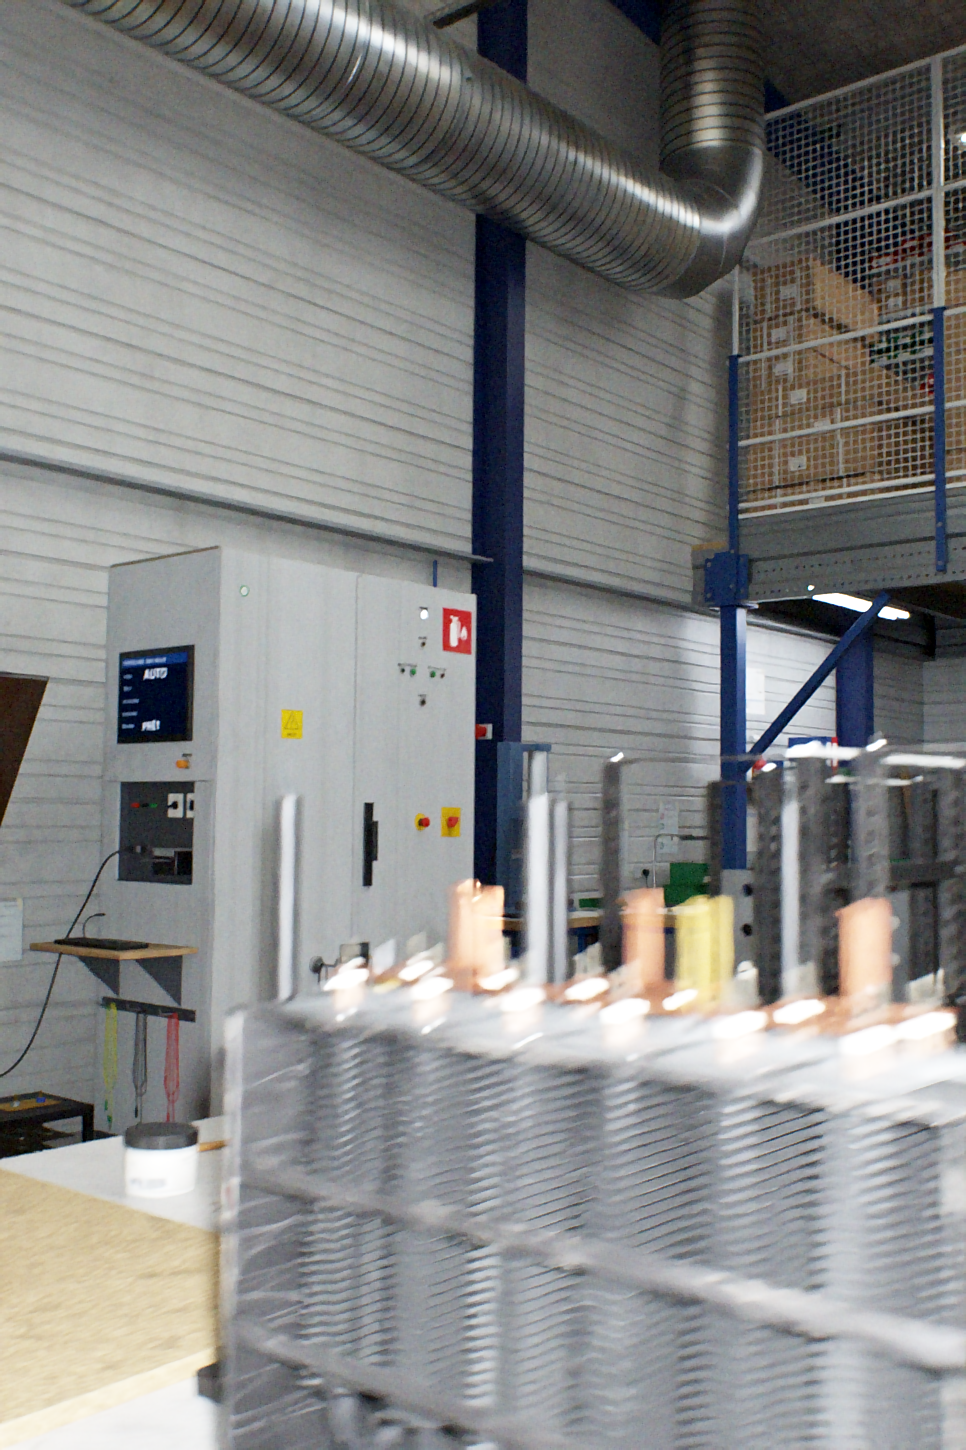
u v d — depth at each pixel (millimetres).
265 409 6108
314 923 4851
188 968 4585
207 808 4566
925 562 7763
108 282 5510
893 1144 522
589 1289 598
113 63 5562
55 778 5264
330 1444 756
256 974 4647
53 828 5253
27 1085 5129
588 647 7889
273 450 6135
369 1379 643
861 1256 517
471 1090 694
